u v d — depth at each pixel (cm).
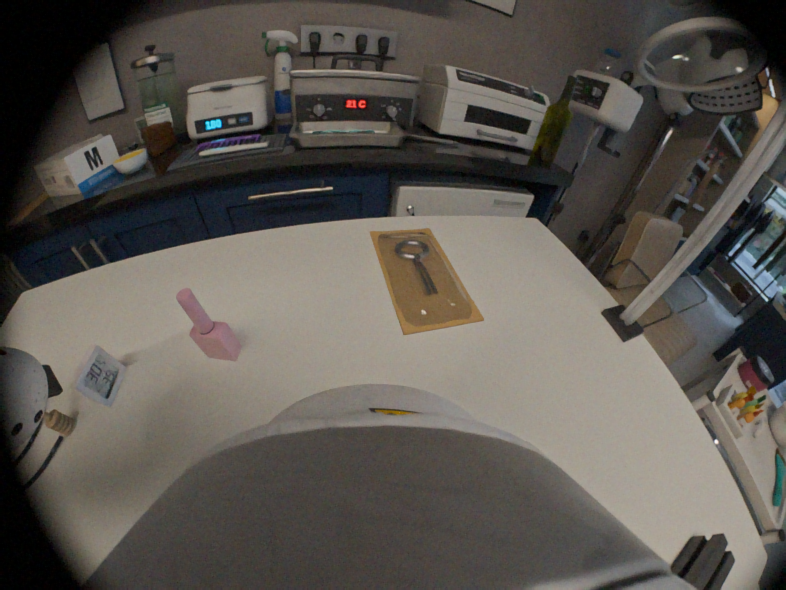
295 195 48.2
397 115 54.8
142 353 19.8
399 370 25.0
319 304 28.4
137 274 25.9
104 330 19.8
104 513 10.3
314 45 49.9
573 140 105.6
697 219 156.7
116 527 10.1
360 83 46.3
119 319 21.3
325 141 41.9
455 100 52.8
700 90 43.0
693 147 94.9
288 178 44.8
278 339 24.7
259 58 49.3
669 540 16.3
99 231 31.8
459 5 51.8
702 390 140.8
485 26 58.8
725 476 20.9
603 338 33.0
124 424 15.3
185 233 43.2
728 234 222.4
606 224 168.4
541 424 23.6
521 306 33.8
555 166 65.8
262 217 49.5
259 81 41.7
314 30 47.5
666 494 19.6
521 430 23.0
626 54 69.5
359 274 32.4
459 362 26.7
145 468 13.9
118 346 19.4
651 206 132.7
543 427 23.5
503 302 33.7
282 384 21.9
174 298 24.9
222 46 41.7
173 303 24.5
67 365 15.8
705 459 22.5
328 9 44.7
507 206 72.9
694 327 191.5
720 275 281.1
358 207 56.7
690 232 165.7
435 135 61.3
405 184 59.7
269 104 49.4
